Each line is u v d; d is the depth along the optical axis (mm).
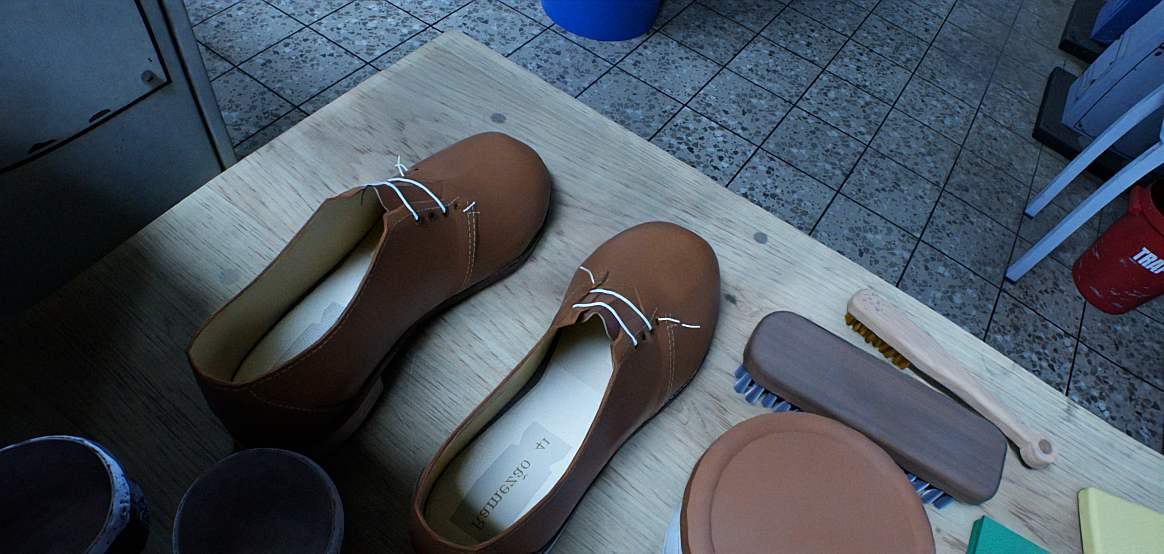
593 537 363
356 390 350
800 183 1793
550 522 297
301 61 1774
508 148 450
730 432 318
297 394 306
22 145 395
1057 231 1533
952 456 373
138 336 387
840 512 304
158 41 433
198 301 406
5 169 396
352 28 1882
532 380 382
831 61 2147
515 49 1934
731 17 2201
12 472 289
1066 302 1703
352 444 372
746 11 2237
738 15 2215
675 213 508
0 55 364
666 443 400
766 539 292
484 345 419
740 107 1938
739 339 451
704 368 434
